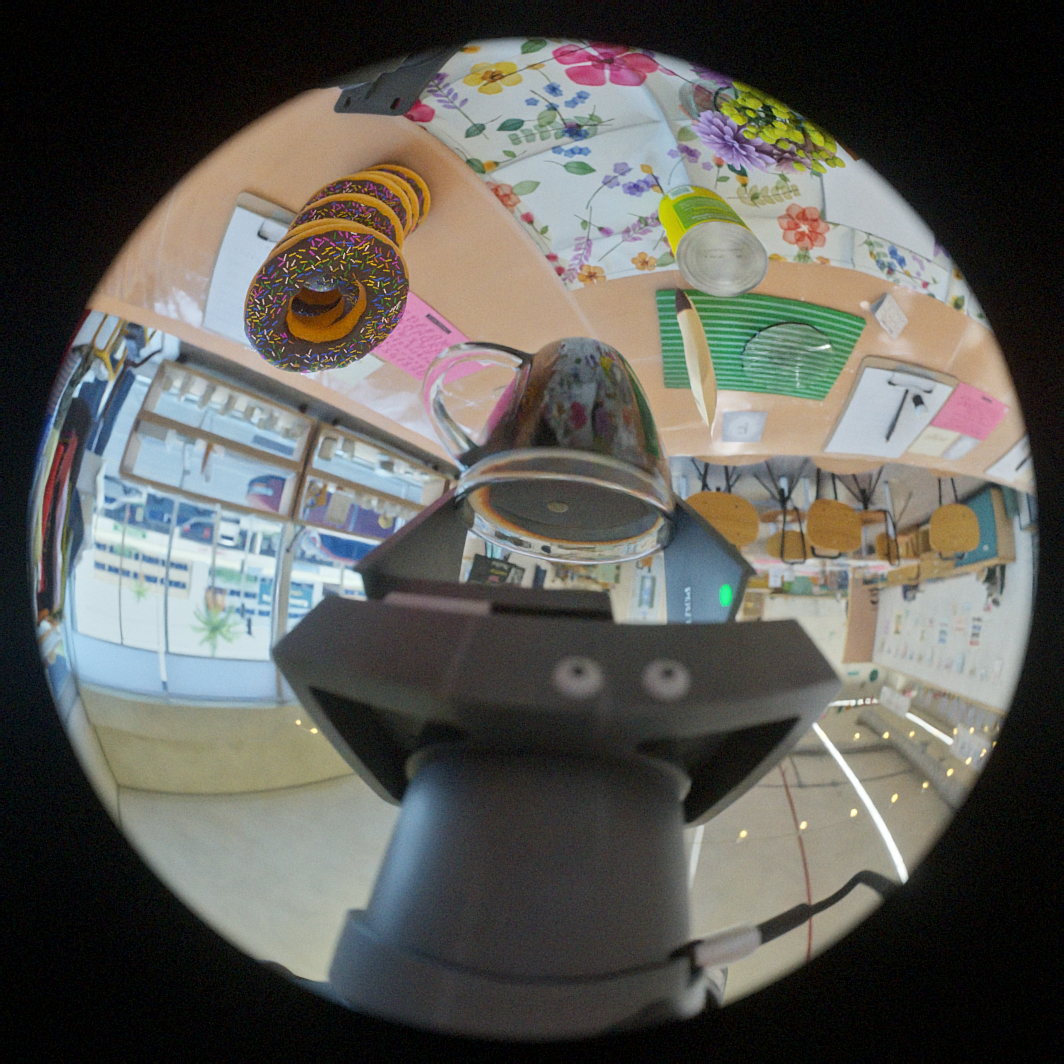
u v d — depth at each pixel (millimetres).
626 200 157
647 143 84
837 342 215
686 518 97
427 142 91
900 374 177
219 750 1324
